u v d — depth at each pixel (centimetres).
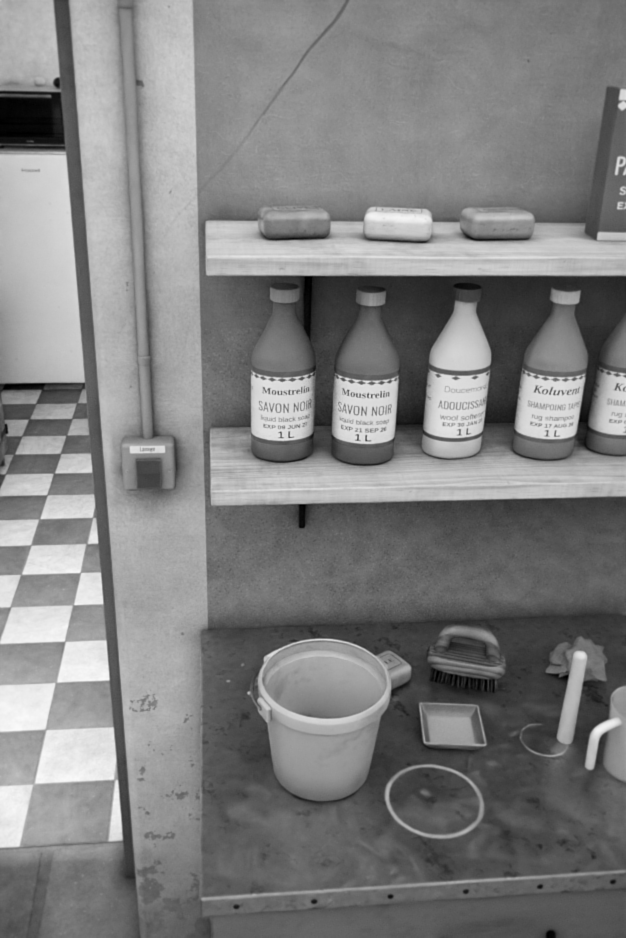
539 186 128.2
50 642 288.8
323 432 137.5
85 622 298.5
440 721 134.1
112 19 114.2
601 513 152.3
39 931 198.2
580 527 153.1
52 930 198.1
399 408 140.5
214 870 110.4
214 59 117.3
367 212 116.2
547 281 134.2
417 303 133.7
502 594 157.3
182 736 163.7
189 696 160.1
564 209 129.9
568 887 111.9
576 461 130.6
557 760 128.4
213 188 124.0
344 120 122.0
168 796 169.4
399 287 132.4
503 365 139.1
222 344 133.3
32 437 427.4
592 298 135.9
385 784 123.5
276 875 110.0
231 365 134.9
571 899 114.2
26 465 400.8
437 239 117.8
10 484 384.1
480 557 153.6
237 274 108.0
